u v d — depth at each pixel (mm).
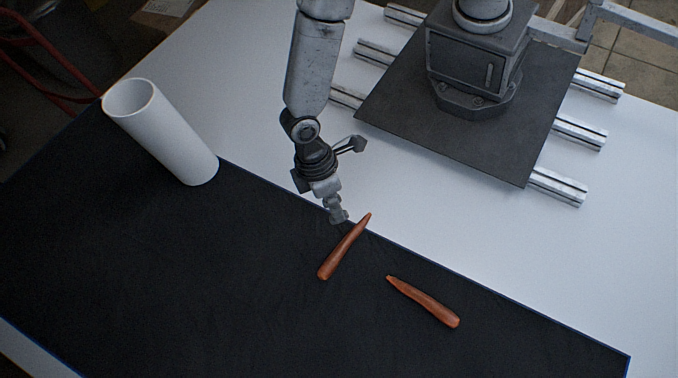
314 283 850
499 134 976
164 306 825
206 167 934
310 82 552
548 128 985
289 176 972
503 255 883
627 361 783
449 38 857
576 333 807
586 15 774
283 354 785
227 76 1119
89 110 1060
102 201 936
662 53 2436
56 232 899
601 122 1054
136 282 848
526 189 960
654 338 804
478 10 795
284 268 865
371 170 981
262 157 996
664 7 2633
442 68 939
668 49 2453
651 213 933
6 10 1135
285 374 768
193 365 774
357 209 932
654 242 899
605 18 759
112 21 2534
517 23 847
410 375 769
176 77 1116
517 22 849
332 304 830
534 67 1079
